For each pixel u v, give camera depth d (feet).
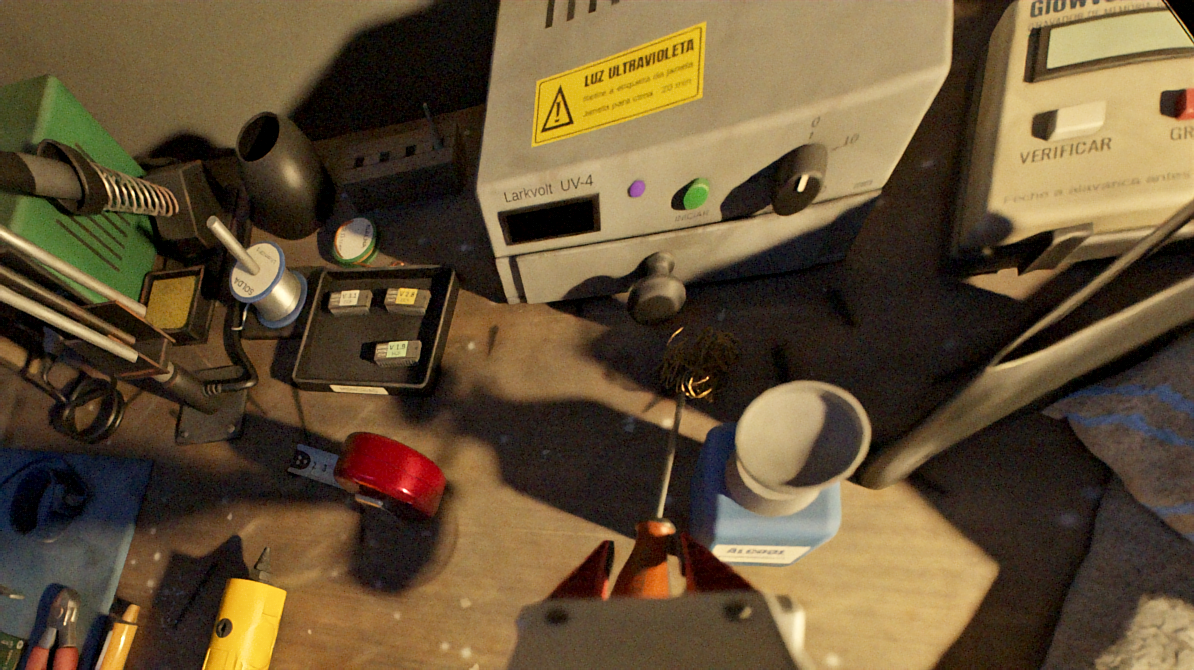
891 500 0.818
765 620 0.354
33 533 1.367
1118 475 0.692
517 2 0.908
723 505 0.690
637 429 0.975
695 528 0.796
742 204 0.826
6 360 1.559
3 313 1.461
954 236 0.827
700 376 0.959
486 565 1.012
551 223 0.893
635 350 1.012
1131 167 0.728
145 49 1.516
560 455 1.014
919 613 0.774
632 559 0.671
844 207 0.818
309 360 1.253
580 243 0.932
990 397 0.616
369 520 1.122
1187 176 0.707
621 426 0.987
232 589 1.025
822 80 0.701
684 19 0.791
